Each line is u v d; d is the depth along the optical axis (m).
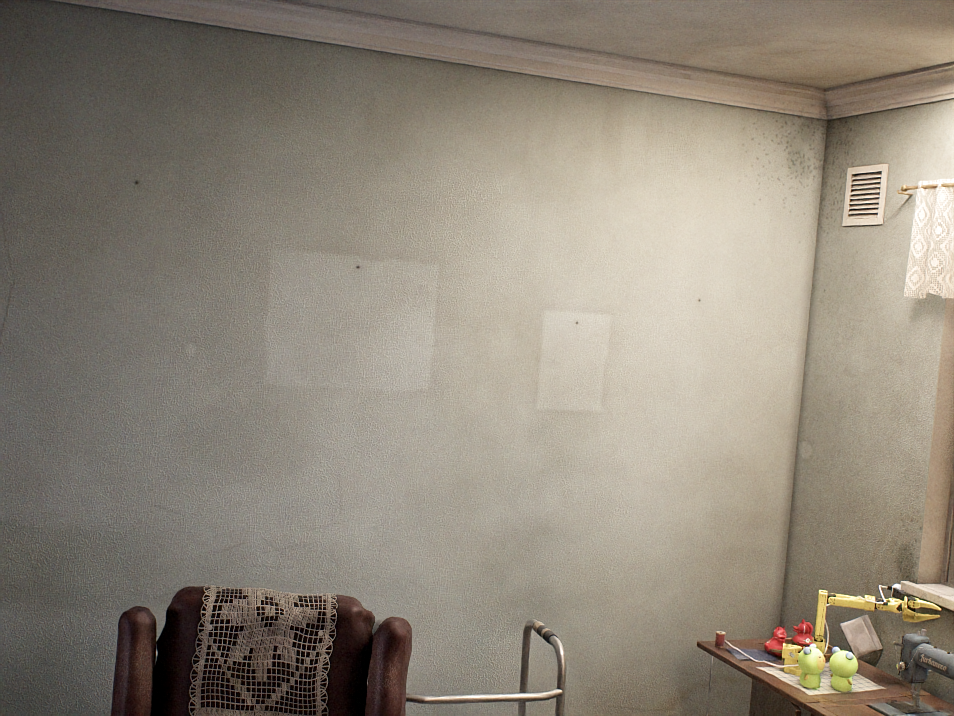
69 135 3.183
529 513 3.772
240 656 2.741
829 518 3.935
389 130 3.502
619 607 3.920
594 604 3.885
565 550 3.830
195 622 2.745
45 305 3.197
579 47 3.595
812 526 4.017
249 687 2.727
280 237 3.411
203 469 3.387
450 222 3.595
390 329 3.554
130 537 3.329
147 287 3.289
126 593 3.337
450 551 3.684
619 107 3.768
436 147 3.559
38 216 3.172
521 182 3.668
